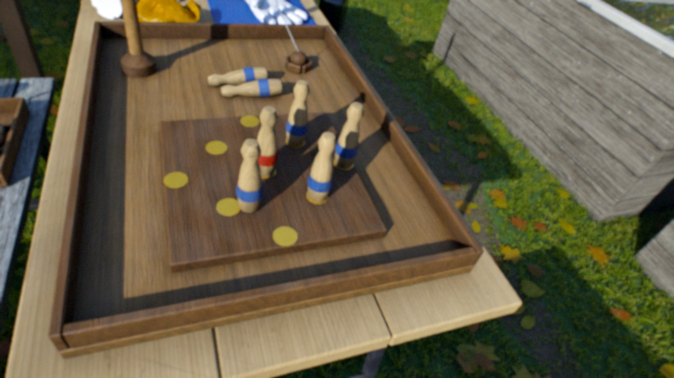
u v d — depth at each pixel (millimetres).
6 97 1170
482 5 2401
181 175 579
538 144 2135
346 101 820
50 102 1206
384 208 623
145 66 756
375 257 554
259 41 943
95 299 450
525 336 1397
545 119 2077
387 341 499
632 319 1496
